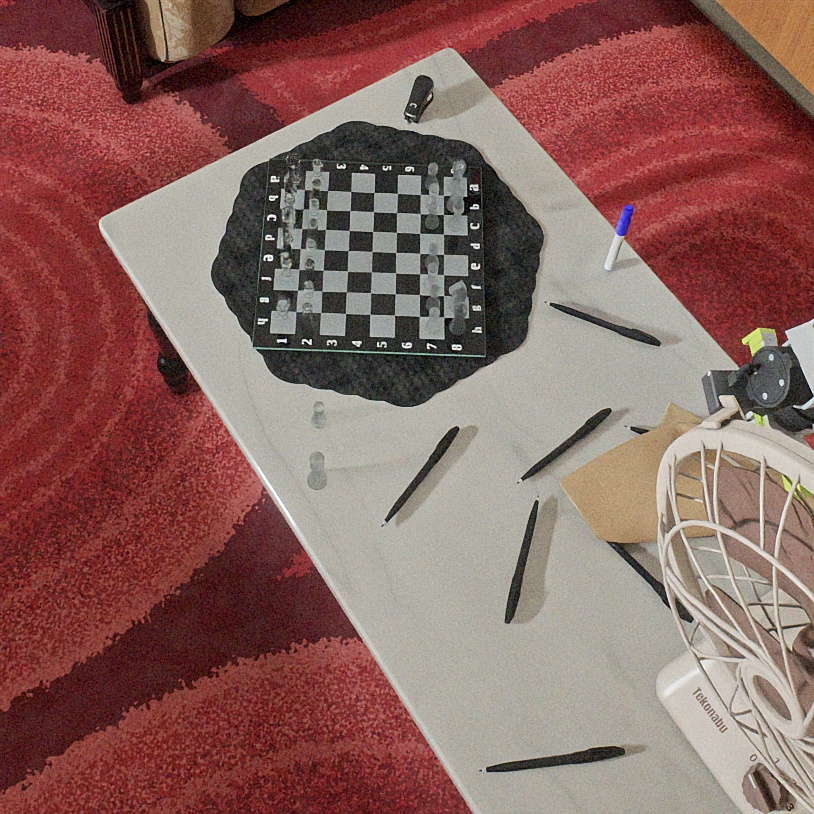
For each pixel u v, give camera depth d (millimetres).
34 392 2029
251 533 1920
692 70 2460
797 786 1178
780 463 1010
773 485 1041
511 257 1676
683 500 1456
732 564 1467
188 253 1660
